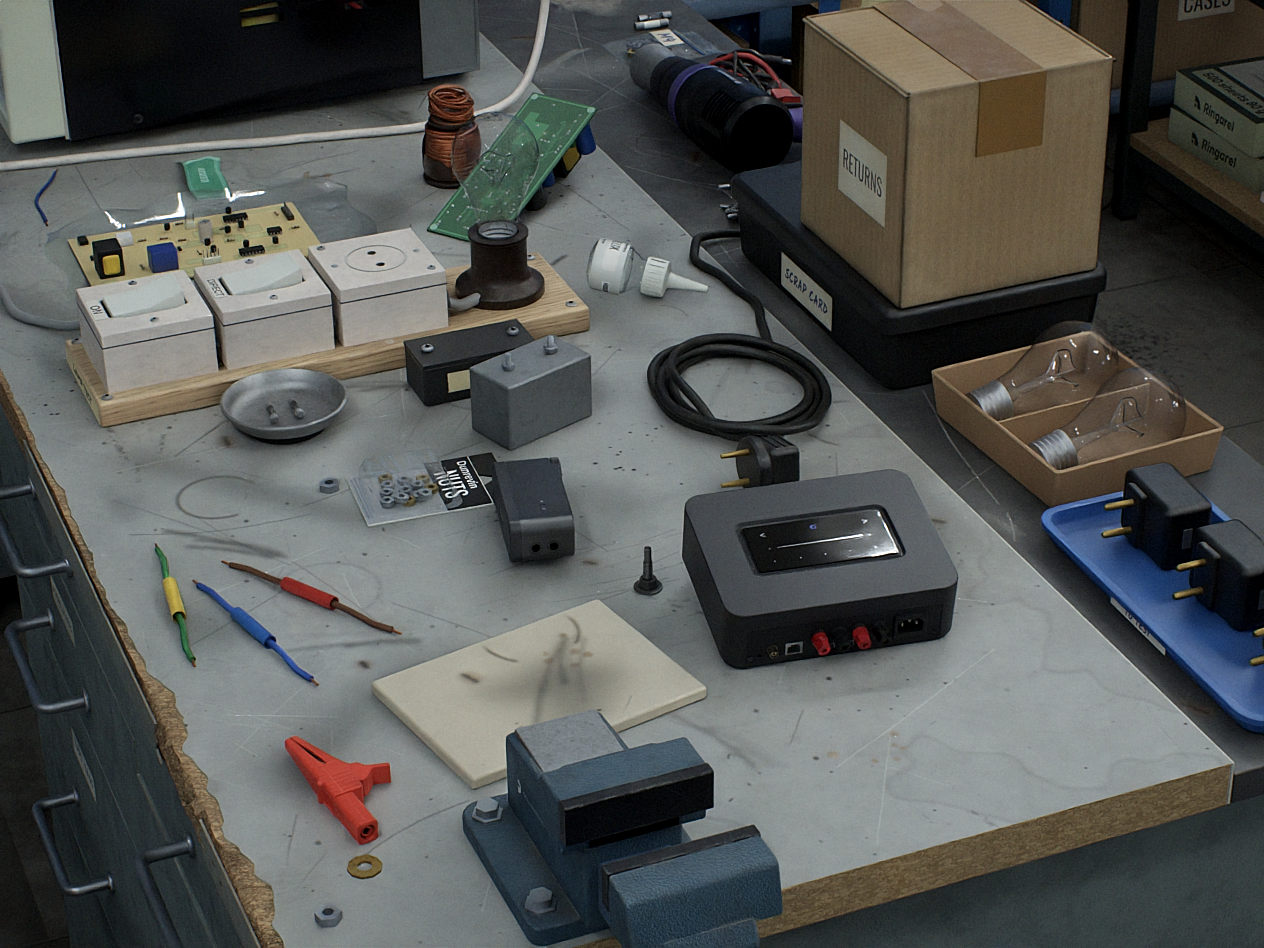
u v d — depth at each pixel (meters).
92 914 2.102
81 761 1.967
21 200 2.087
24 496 1.966
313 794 1.434
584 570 1.621
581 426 1.772
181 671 1.534
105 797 1.888
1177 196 4.131
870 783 1.437
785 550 1.546
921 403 1.810
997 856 1.412
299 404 1.785
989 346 1.834
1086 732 1.474
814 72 1.833
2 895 2.725
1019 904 1.473
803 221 1.900
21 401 1.810
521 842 1.378
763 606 1.509
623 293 1.938
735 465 1.726
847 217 1.832
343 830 1.407
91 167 2.139
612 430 1.767
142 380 1.786
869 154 1.779
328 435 1.766
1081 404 1.752
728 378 1.827
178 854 1.569
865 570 1.535
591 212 2.057
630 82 2.299
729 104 2.098
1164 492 1.617
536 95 2.101
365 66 2.222
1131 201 4.043
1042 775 1.441
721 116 2.100
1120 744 1.465
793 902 1.370
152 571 1.626
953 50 1.775
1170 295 3.845
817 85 1.833
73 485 1.714
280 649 1.543
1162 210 4.091
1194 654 1.547
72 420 1.787
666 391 1.785
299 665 1.538
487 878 1.372
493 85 2.276
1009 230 1.792
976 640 1.552
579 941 1.330
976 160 1.756
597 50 2.363
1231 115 3.805
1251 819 1.514
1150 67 3.943
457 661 1.526
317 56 2.202
